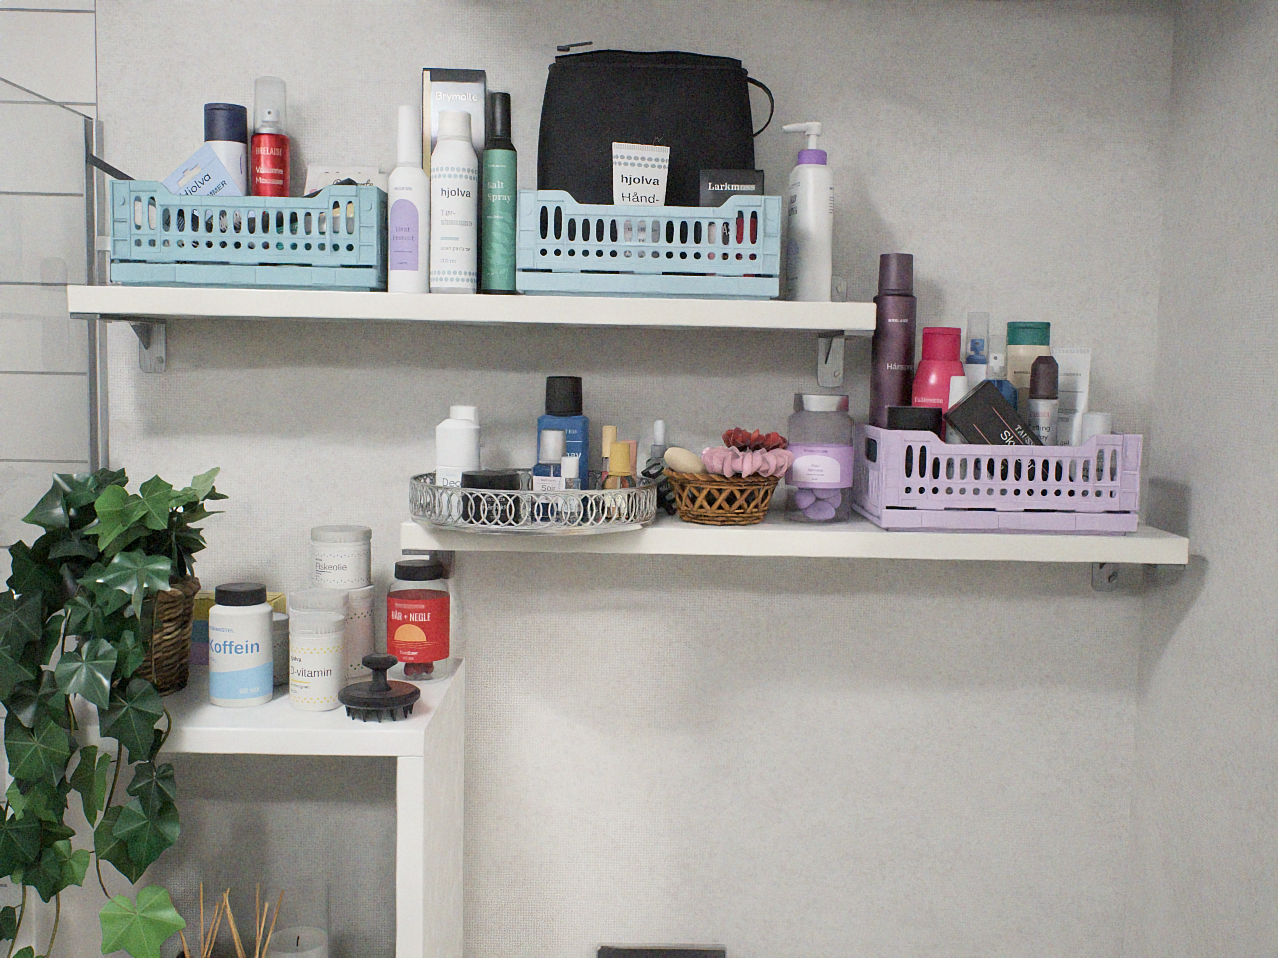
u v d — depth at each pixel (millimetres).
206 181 1418
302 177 1495
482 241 1378
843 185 1505
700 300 1326
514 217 1375
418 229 1330
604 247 1323
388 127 1491
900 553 1351
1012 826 1575
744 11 1486
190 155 1491
